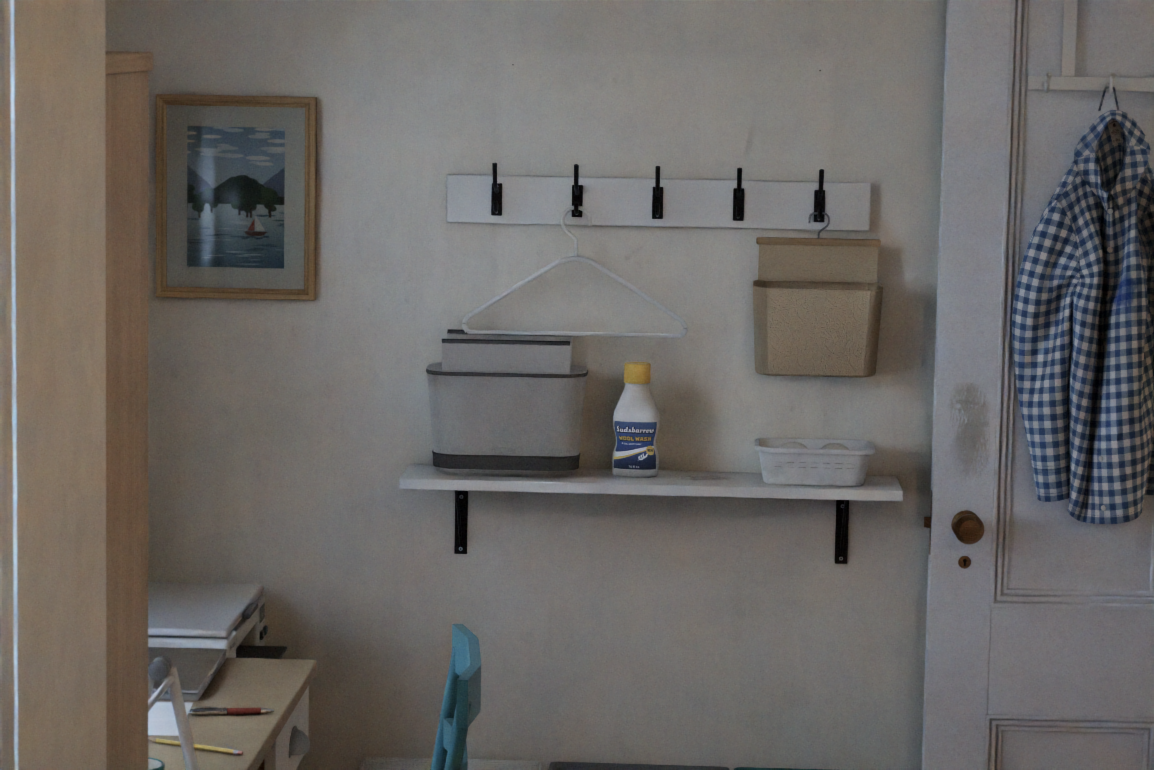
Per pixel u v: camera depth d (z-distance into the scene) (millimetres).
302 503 5571
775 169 5456
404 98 5470
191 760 3749
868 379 5496
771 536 5540
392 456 5552
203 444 5565
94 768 2503
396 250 5505
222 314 5533
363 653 5601
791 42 5427
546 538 5559
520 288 5503
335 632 5598
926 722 5448
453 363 5361
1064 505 5409
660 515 5544
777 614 5558
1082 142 5257
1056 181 5337
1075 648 5429
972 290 5350
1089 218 5268
